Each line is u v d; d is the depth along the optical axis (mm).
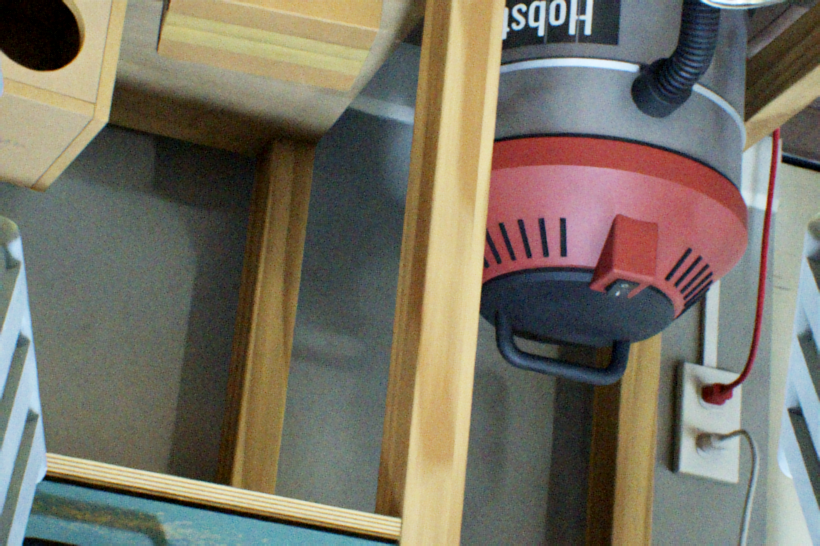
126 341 2092
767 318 2363
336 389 2154
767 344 2352
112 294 2103
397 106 2274
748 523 2270
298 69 1774
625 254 1772
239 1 1677
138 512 1404
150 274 2124
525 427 2214
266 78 1998
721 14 1888
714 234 1831
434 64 1639
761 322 2218
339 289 2191
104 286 2102
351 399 2156
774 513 2307
